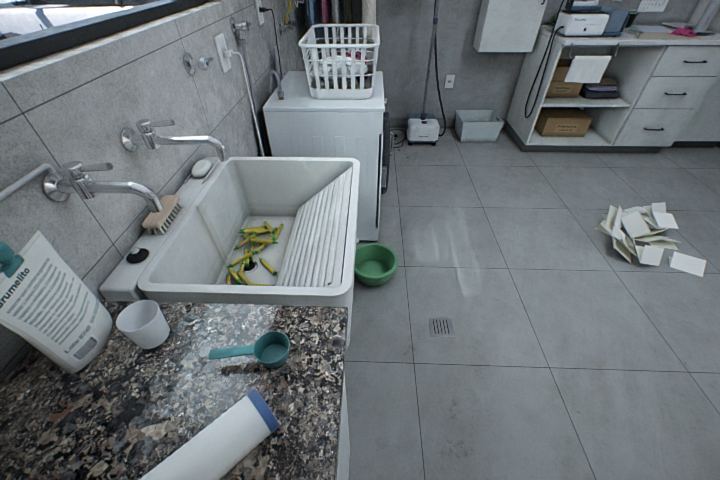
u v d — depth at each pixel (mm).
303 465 426
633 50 2611
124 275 730
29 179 545
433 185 2569
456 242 2072
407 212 2310
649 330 1589
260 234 1198
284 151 1671
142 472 421
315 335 568
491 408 1327
